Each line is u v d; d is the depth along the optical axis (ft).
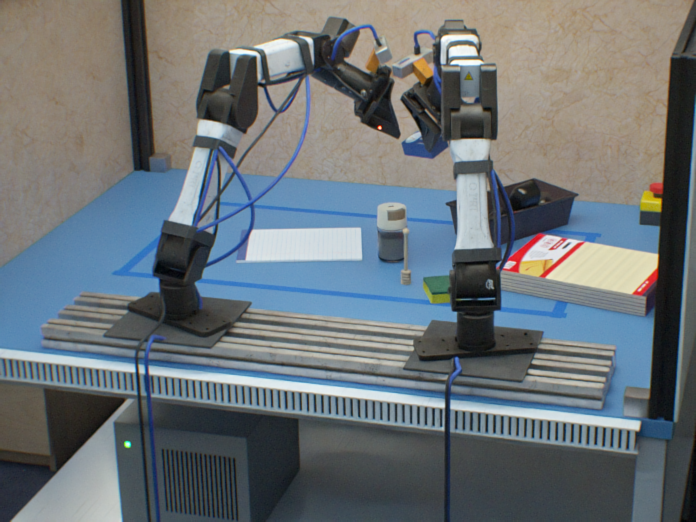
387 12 10.702
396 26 10.723
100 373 8.325
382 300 9.153
